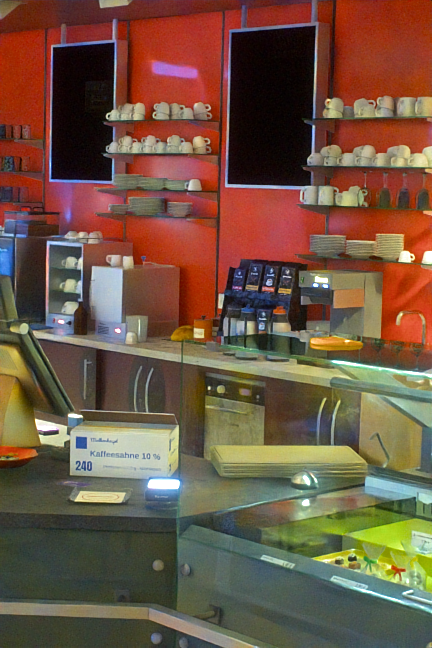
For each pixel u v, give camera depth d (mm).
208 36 8248
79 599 3864
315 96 7468
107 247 8581
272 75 7694
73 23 9027
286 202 7854
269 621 3594
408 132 7207
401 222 7267
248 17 8001
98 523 3833
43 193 9482
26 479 4264
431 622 3212
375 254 7272
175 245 8546
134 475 4316
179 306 8546
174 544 3840
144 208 8415
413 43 7156
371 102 7375
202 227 8364
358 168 7461
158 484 3954
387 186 7324
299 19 7717
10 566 3863
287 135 7634
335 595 3424
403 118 7167
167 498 3875
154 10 8220
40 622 3875
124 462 4316
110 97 8710
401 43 7212
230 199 8179
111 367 7957
